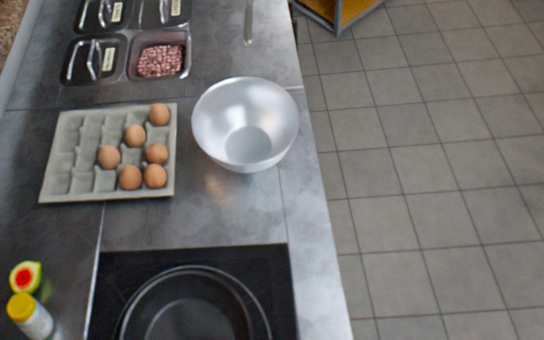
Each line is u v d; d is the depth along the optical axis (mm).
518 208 1730
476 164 1877
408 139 1999
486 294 1546
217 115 1069
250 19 1294
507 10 2442
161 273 873
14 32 1016
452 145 1950
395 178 1884
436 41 2360
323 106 2177
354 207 1823
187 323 803
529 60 2199
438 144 1963
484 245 1657
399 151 1965
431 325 1506
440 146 1955
